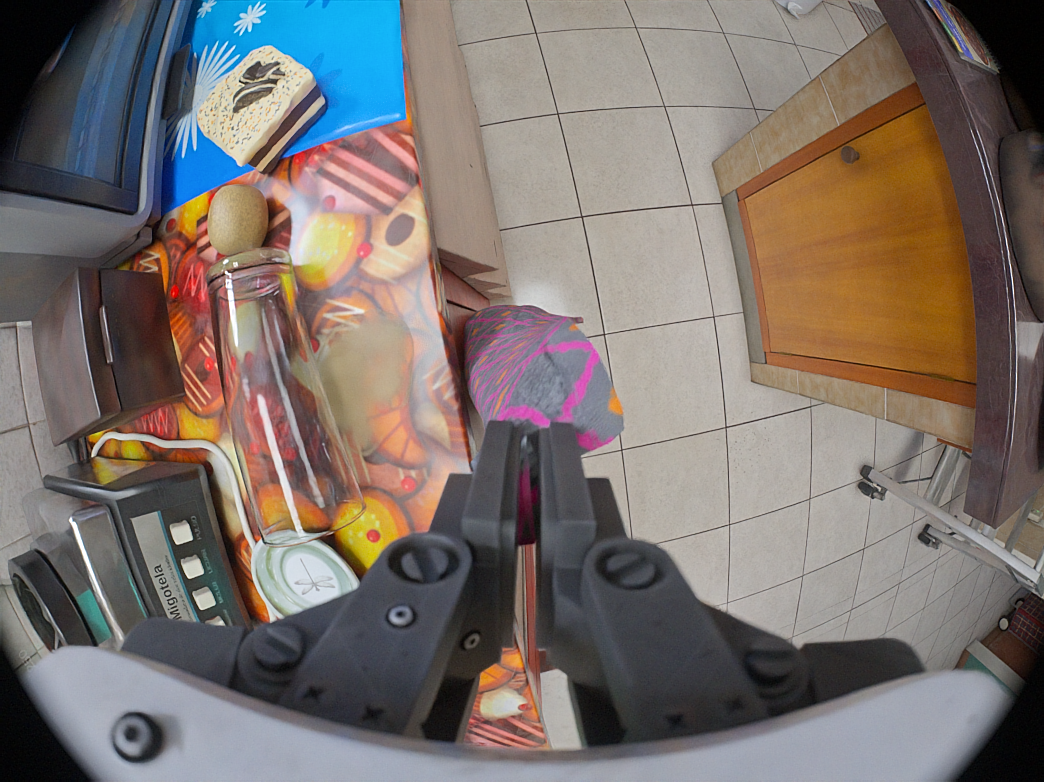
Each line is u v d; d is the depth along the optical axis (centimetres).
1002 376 25.4
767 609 121.9
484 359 26.1
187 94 22.1
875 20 83.8
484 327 34.3
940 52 18.1
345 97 22.8
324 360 25.6
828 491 115.1
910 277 44.5
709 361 109.1
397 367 25.7
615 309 107.4
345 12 21.4
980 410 29.6
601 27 93.8
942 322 39.5
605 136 100.1
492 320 34.8
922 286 42.3
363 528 27.4
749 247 94.5
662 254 105.0
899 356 50.7
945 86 20.5
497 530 5.5
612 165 101.4
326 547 25.3
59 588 13.3
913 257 42.7
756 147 76.6
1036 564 43.0
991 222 22.4
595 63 96.2
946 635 131.1
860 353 61.3
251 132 19.4
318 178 23.8
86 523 16.0
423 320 25.3
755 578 119.7
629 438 112.5
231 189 19.8
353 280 24.9
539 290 106.9
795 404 110.7
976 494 30.1
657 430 112.1
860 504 115.9
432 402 26.0
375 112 23.1
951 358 38.8
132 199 18.6
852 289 60.0
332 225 24.3
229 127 19.3
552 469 7.1
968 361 35.3
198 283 24.8
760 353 101.3
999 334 25.2
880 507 116.3
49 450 25.0
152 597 19.7
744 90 96.0
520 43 95.3
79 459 26.5
